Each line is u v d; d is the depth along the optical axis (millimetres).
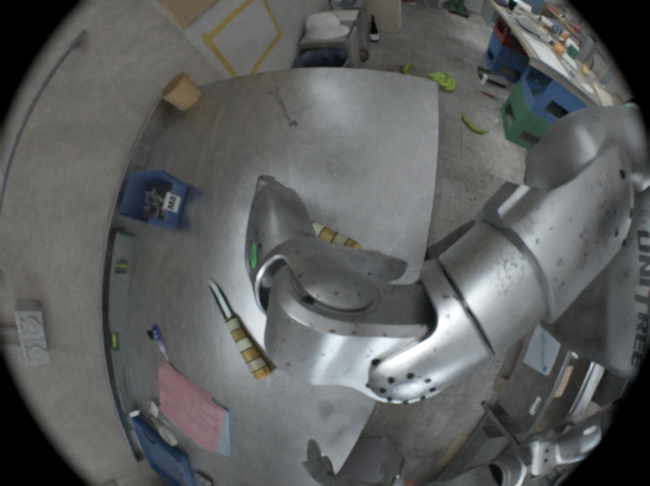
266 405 278
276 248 115
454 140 1091
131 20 161
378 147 300
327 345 74
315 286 85
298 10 782
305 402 267
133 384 356
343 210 297
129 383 350
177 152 399
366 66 1298
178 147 401
